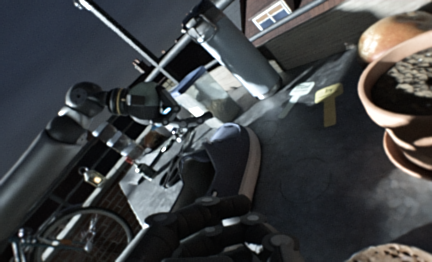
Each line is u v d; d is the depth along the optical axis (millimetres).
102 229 1651
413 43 133
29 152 307
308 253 163
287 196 229
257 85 420
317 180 215
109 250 1659
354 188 177
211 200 122
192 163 303
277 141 317
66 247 1194
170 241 85
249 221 130
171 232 90
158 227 88
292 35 388
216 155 267
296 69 445
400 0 241
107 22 1044
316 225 178
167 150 695
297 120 317
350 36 323
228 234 122
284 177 254
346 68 314
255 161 297
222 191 237
